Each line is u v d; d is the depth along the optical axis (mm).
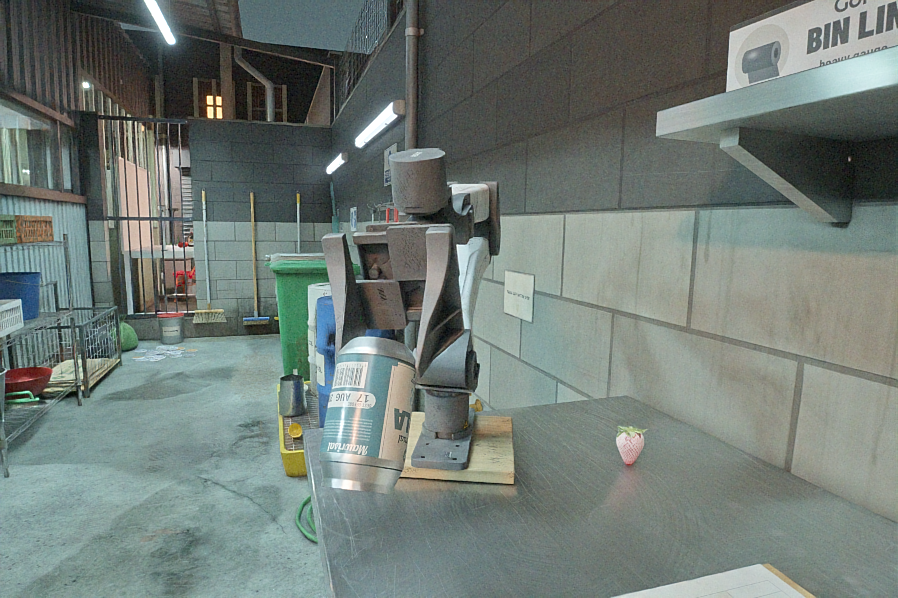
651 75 904
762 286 711
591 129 1082
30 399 2701
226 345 4999
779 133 539
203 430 2915
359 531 528
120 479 2321
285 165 5357
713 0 768
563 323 1215
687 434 793
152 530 1936
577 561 484
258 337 5378
